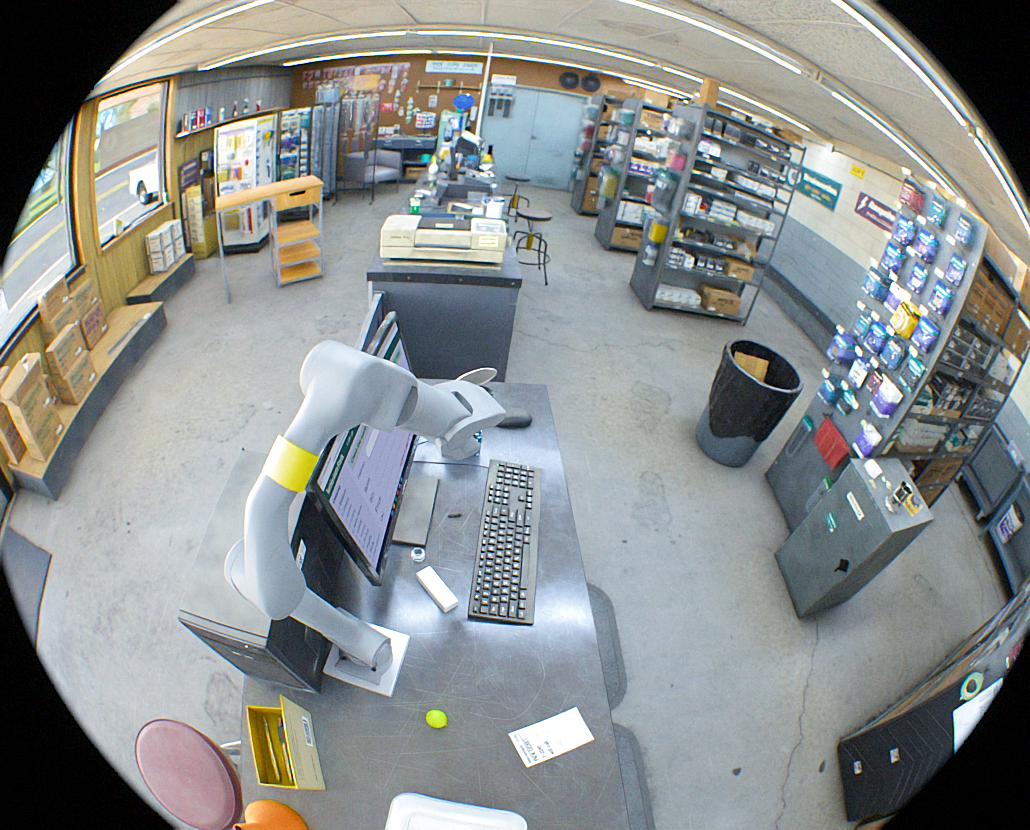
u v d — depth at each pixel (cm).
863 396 188.4
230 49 218.4
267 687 62.7
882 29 44.8
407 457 100.8
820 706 150.4
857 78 116.2
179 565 162.0
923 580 211.7
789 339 454.2
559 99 662.6
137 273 308.7
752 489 264.6
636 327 398.0
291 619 56.3
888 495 156.5
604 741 66.9
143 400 235.7
